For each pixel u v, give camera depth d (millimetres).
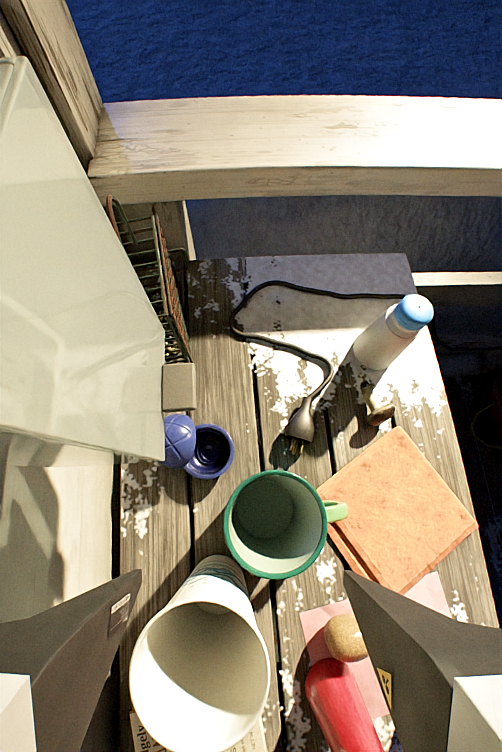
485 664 54
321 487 339
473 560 323
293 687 288
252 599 311
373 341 343
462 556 324
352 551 321
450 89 1293
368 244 838
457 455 356
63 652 59
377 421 341
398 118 323
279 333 396
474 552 325
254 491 338
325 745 274
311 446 357
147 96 1213
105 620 79
